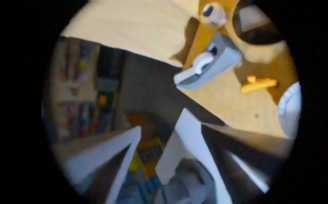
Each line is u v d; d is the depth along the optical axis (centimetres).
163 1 26.2
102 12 21.0
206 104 30.1
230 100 25.1
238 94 23.7
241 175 5.6
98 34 22.9
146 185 105.3
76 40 310.1
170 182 39.7
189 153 44.0
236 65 24.2
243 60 23.0
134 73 293.2
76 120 409.5
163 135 179.1
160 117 188.0
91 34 22.1
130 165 132.0
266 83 18.6
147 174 117.5
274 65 18.3
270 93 19.0
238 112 23.6
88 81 390.8
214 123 111.4
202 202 36.4
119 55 389.9
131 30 26.1
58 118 350.8
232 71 24.9
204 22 25.9
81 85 383.3
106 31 23.4
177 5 28.4
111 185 5.4
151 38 29.7
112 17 22.6
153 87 210.7
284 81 17.1
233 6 24.1
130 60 325.9
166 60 35.4
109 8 21.3
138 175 132.8
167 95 175.1
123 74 377.1
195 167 40.2
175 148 50.6
